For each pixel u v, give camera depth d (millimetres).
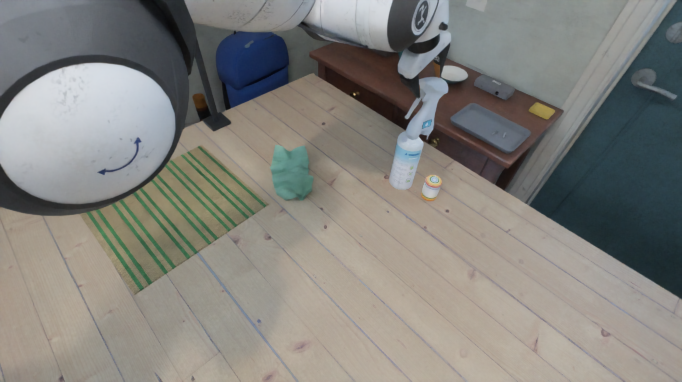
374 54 1298
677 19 942
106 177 147
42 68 115
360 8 412
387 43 426
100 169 142
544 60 1089
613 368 606
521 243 776
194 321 629
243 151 940
